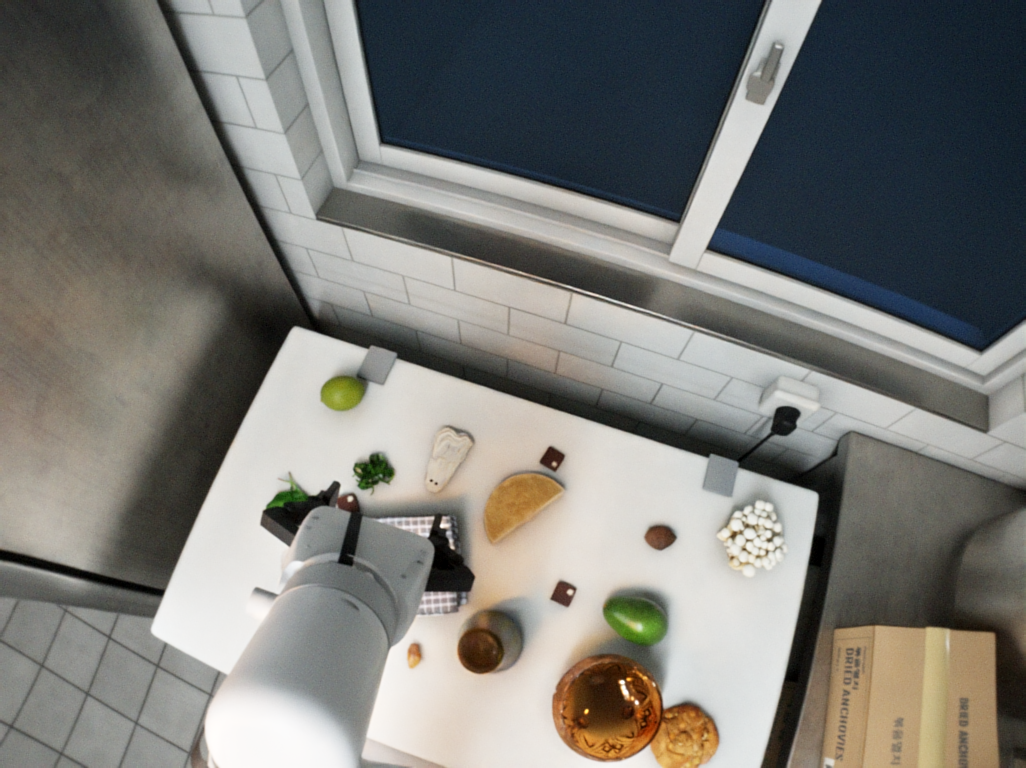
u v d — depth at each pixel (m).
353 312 1.253
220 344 0.973
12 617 1.538
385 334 1.302
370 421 0.981
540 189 0.918
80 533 0.723
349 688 0.256
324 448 0.959
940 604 0.889
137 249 0.701
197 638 0.822
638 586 0.894
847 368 0.891
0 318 0.513
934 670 0.733
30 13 0.438
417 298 1.110
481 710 0.811
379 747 0.793
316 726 0.225
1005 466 0.933
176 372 0.871
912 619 0.879
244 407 1.117
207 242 0.848
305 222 0.988
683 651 0.856
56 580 0.687
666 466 0.974
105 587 0.803
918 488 0.974
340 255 1.054
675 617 0.877
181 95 0.673
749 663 0.850
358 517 0.445
